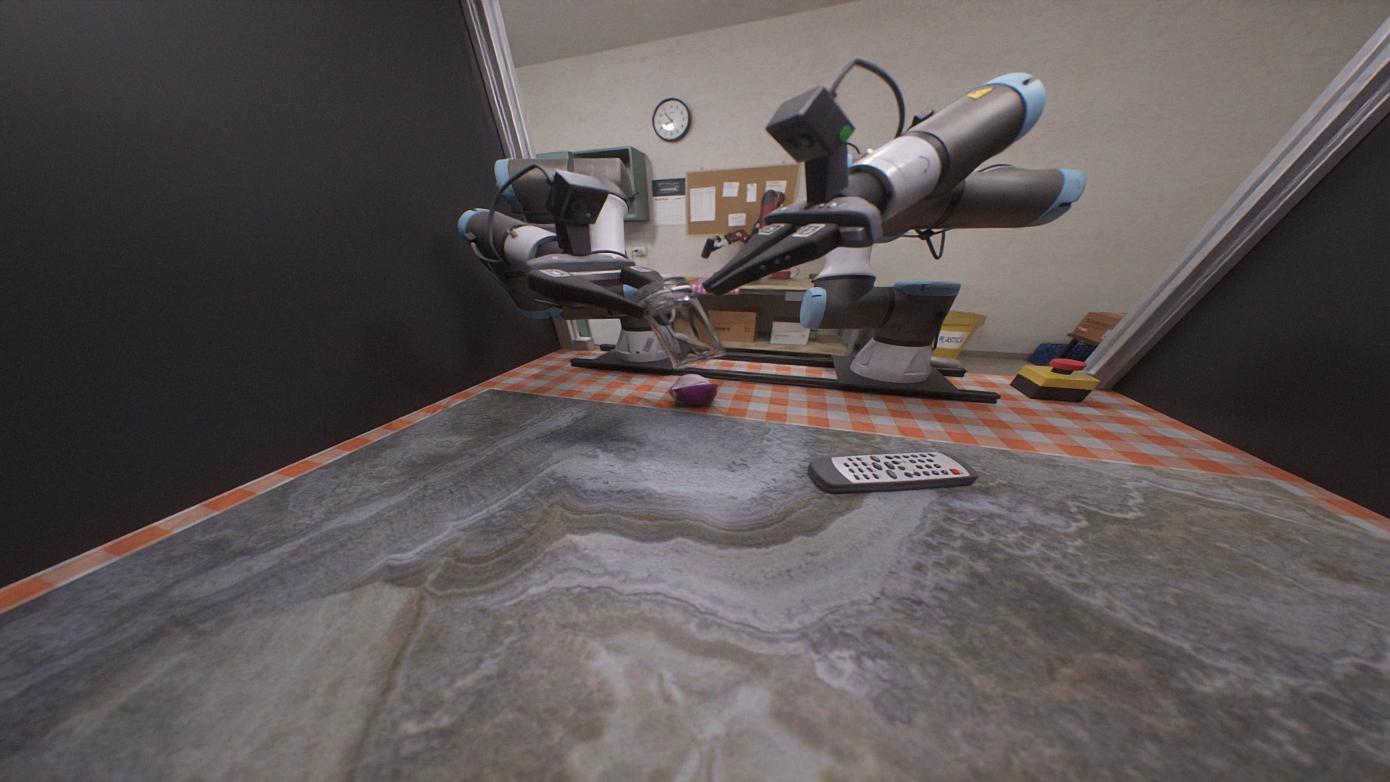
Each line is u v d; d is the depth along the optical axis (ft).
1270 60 5.533
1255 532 0.965
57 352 0.872
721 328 9.538
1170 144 6.350
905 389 1.800
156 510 1.063
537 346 2.579
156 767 0.554
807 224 0.906
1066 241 7.602
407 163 1.539
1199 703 0.611
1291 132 1.277
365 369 1.531
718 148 8.335
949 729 0.583
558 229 1.015
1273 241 1.365
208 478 1.152
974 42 6.254
